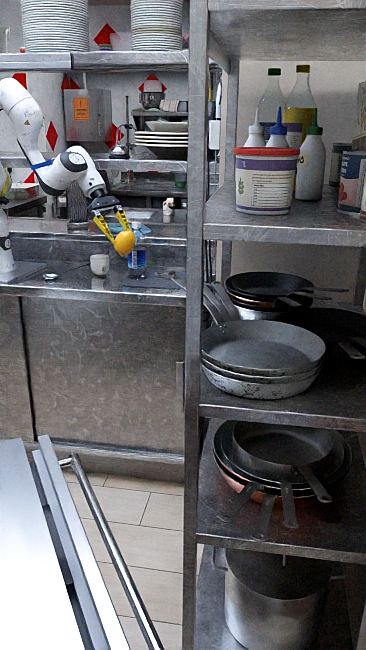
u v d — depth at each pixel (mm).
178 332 1978
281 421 1037
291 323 1380
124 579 792
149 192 4631
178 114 4687
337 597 1533
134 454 2179
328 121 1585
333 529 1191
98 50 4924
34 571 744
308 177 1179
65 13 2026
